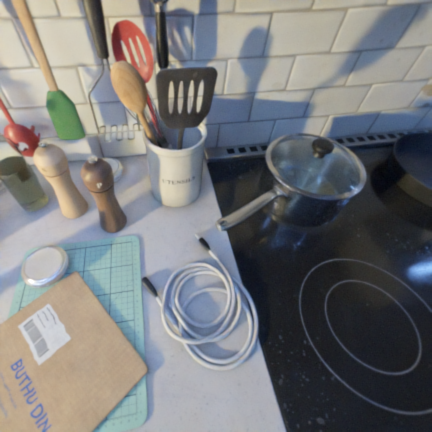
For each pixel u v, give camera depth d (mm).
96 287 465
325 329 431
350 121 718
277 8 482
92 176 420
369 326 436
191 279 481
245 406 366
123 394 367
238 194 613
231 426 353
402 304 460
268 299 460
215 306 451
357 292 471
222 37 503
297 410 365
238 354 400
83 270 485
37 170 652
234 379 386
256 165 677
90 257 502
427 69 633
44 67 437
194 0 452
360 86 639
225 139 696
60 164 458
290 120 682
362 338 424
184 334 411
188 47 507
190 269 486
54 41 465
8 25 439
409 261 512
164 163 488
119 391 369
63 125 518
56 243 523
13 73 494
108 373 382
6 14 428
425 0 516
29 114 559
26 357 393
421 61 614
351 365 400
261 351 409
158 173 517
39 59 427
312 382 386
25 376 379
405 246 533
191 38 497
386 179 654
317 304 456
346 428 356
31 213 568
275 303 456
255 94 609
